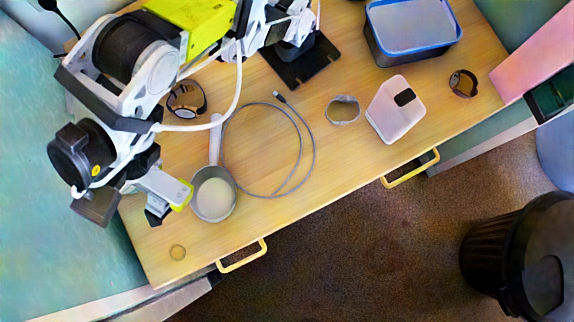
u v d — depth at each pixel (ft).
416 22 2.378
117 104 0.995
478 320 5.068
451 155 4.449
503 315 5.069
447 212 5.342
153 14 1.162
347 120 2.518
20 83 1.923
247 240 2.393
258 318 5.116
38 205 1.653
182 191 1.482
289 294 5.171
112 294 1.974
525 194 5.374
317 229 5.318
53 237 1.664
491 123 3.357
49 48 2.744
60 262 1.623
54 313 1.370
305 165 2.470
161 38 1.063
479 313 5.085
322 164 2.470
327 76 2.570
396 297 5.150
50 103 2.262
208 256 2.377
